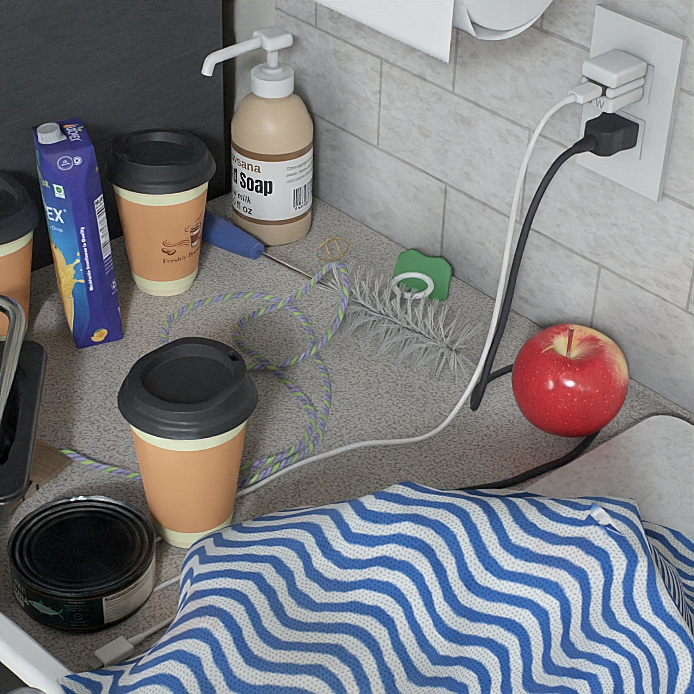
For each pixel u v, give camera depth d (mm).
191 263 1187
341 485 1020
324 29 1238
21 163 1183
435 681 721
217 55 1161
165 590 936
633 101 1005
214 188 1336
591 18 1029
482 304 1201
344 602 726
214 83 1282
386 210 1264
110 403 1084
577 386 1021
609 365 1026
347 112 1255
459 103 1154
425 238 1241
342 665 703
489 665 738
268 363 1112
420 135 1199
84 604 886
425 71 1168
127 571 901
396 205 1252
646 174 1037
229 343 1148
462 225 1202
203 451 904
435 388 1110
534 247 1151
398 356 1116
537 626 737
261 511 997
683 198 1028
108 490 1009
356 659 705
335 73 1248
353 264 1153
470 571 733
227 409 897
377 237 1278
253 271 1230
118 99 1220
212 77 1278
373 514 750
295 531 764
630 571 730
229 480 936
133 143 1165
